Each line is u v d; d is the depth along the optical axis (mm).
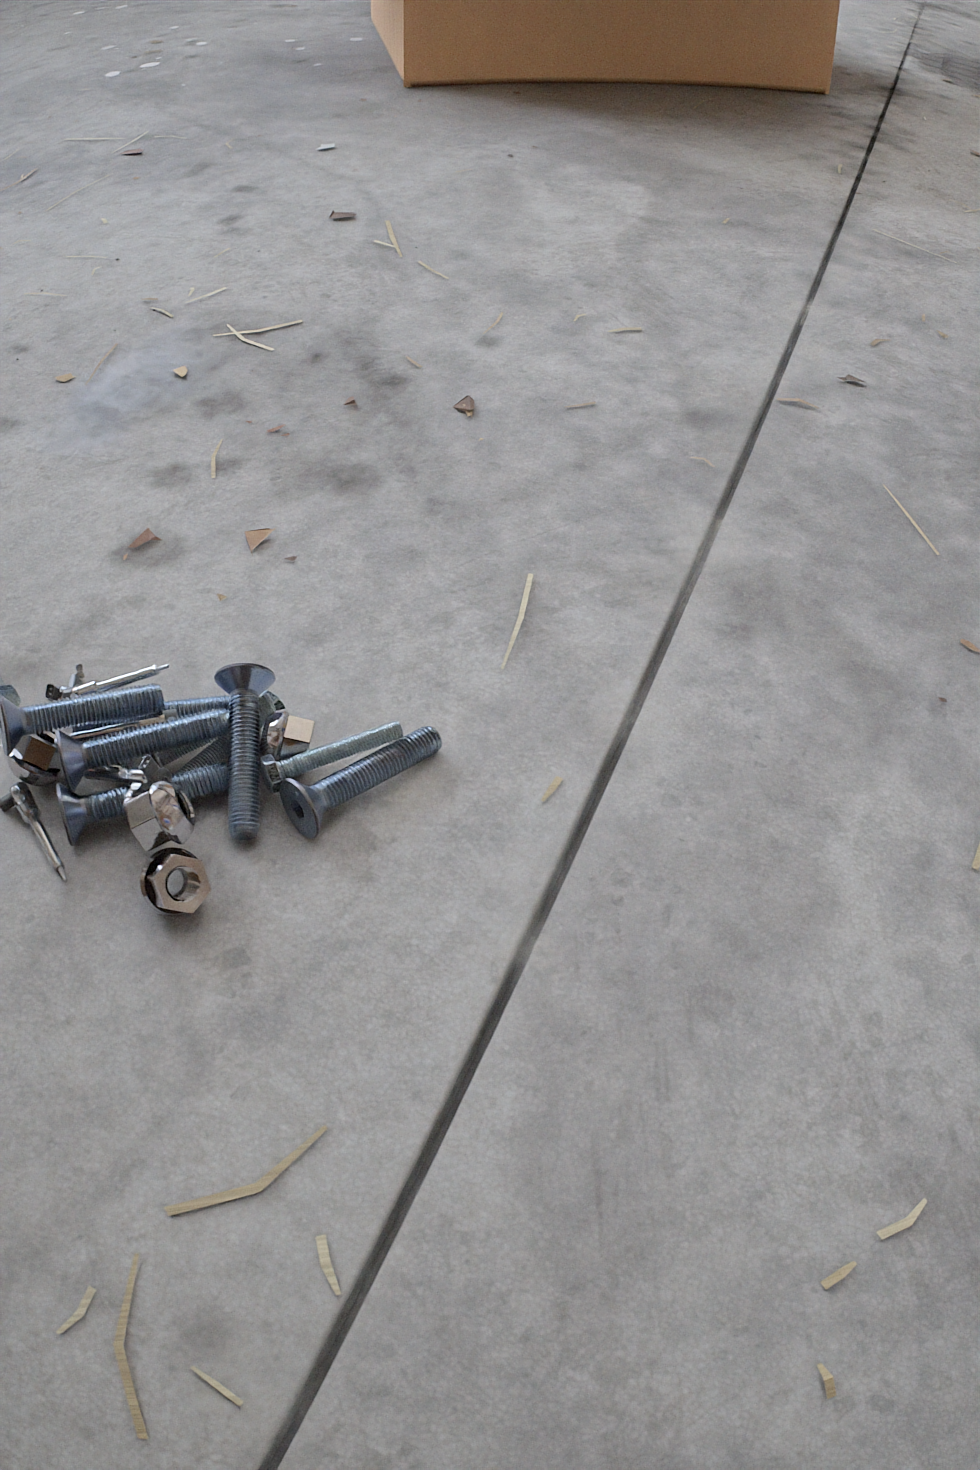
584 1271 325
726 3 1053
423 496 582
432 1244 331
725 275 773
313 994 390
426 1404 296
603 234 815
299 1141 353
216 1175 344
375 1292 320
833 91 1164
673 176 911
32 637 509
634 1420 292
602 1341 310
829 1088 367
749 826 442
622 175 907
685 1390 298
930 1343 303
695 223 838
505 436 621
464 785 455
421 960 401
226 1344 306
